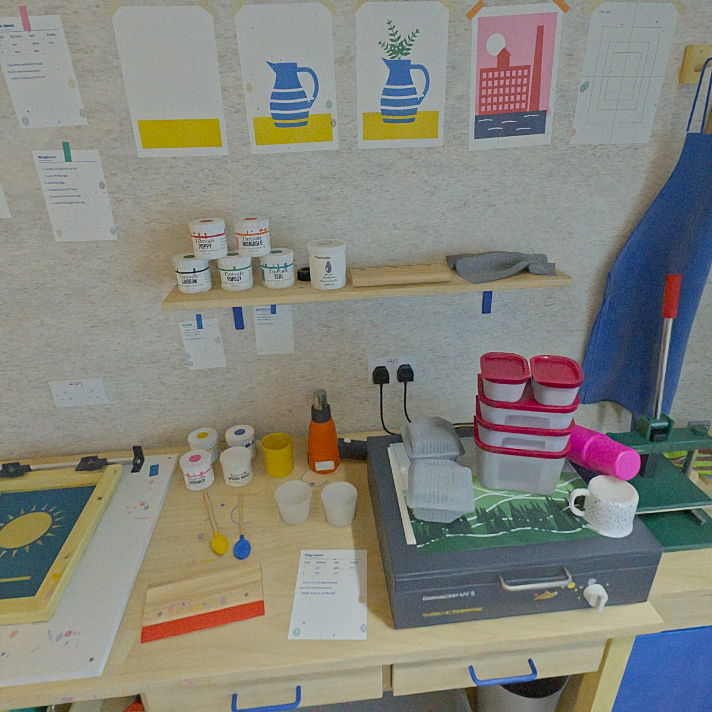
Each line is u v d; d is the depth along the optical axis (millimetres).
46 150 1133
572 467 1106
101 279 1269
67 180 1163
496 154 1231
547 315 1435
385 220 1274
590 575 910
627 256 1362
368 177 1225
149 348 1362
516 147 1228
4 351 1326
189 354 1380
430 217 1282
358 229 1277
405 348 1437
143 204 1202
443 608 910
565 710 1497
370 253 1307
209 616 951
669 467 1325
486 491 1045
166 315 1327
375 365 1441
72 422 1437
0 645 909
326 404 1289
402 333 1416
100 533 1151
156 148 1152
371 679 948
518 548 907
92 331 1326
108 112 1113
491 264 1230
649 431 1227
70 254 1236
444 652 902
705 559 1171
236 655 896
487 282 1156
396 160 1214
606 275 1399
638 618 935
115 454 1455
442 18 1096
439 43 1116
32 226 1200
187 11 1047
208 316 1339
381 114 1167
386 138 1190
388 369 1451
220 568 1071
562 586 915
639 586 937
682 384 1587
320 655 891
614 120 1223
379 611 966
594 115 1213
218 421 1482
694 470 1416
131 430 1467
